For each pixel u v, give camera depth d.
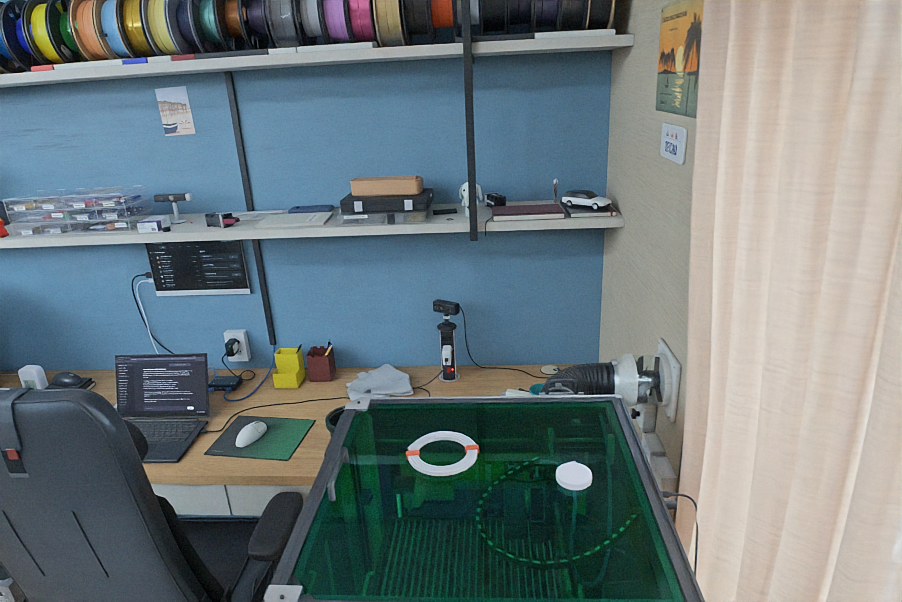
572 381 1.116
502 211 1.735
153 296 2.157
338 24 1.569
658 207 1.320
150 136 1.944
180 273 2.096
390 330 2.145
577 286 2.039
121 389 1.897
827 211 0.522
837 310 0.464
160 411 1.890
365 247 2.037
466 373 2.116
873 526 0.433
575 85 1.806
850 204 0.436
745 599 0.675
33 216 1.857
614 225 1.663
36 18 1.602
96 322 2.212
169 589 1.211
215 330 2.191
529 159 1.895
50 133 1.961
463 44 1.496
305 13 1.570
